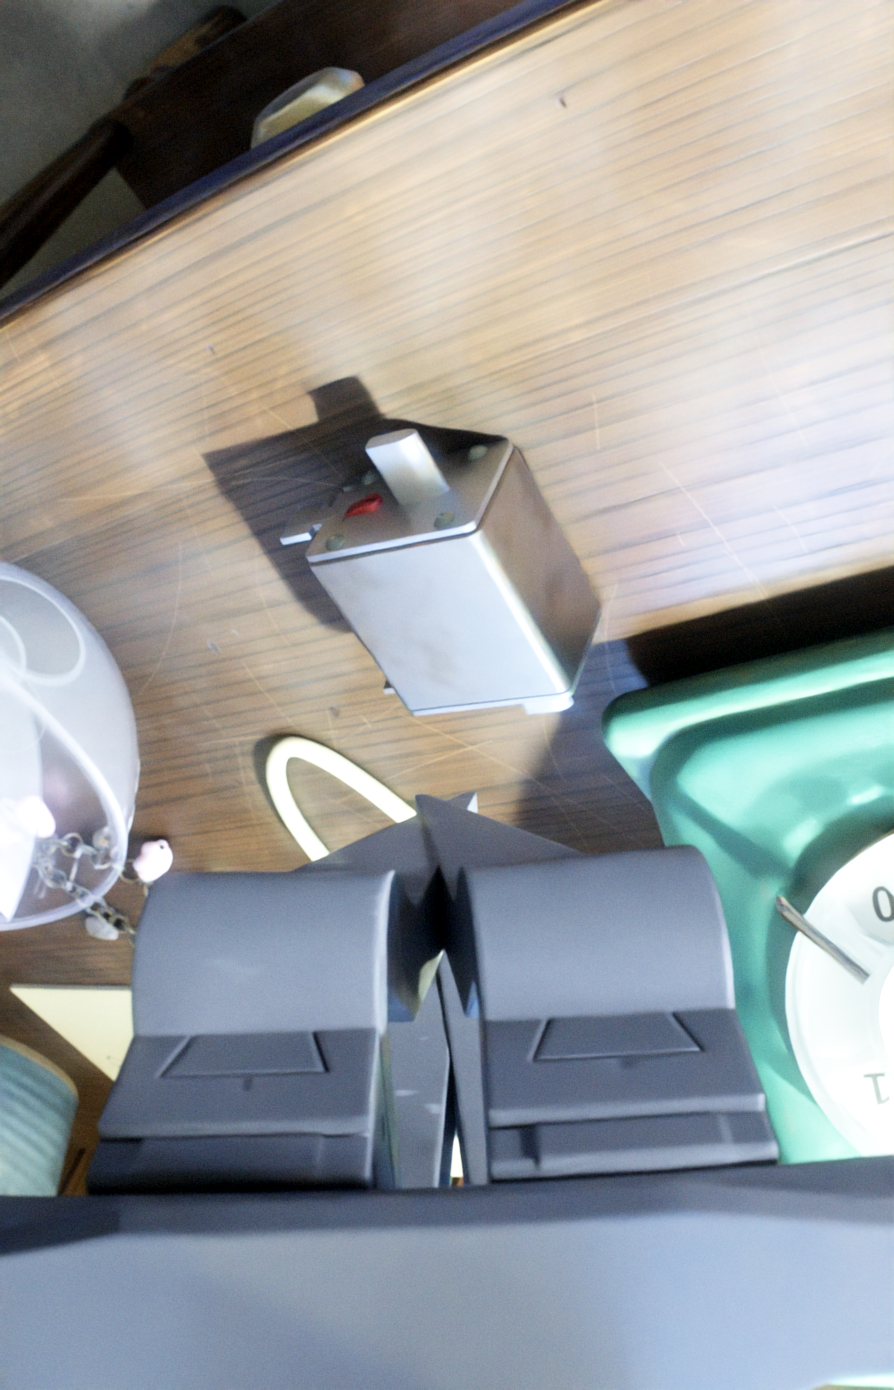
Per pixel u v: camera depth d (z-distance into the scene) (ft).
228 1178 0.293
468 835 0.501
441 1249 0.212
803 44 0.701
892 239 0.769
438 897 0.461
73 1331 0.219
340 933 0.349
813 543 0.957
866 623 0.994
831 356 0.842
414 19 2.631
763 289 0.823
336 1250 0.212
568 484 0.991
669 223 0.811
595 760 1.211
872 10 0.674
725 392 0.889
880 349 0.826
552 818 1.293
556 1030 0.337
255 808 1.447
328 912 0.352
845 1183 0.279
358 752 1.314
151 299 0.982
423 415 0.986
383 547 0.960
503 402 0.954
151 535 1.178
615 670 1.118
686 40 0.721
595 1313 0.216
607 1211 0.212
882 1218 0.214
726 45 0.716
